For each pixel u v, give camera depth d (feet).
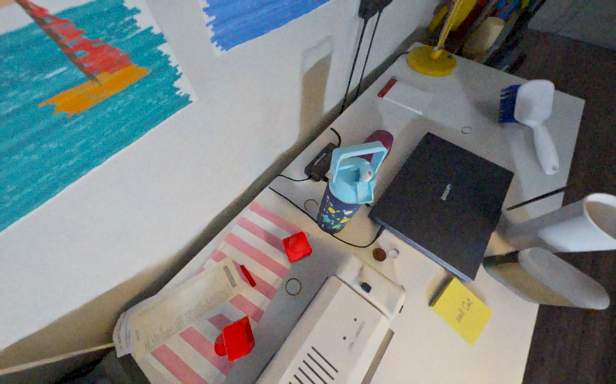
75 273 0.847
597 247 0.968
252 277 1.221
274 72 1.073
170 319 1.113
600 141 4.944
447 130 1.798
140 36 0.562
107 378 1.079
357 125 1.826
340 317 0.942
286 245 1.186
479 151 1.687
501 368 1.027
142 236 1.022
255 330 1.102
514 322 1.120
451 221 1.315
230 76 0.875
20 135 0.498
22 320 0.786
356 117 1.874
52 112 0.517
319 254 1.292
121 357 1.179
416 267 1.256
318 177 1.466
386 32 1.959
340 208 0.931
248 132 1.198
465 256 1.211
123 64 0.569
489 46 2.829
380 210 1.351
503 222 1.394
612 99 5.671
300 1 0.922
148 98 0.669
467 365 1.033
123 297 1.188
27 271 0.697
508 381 1.004
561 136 1.766
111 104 0.601
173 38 0.632
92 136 0.611
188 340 1.075
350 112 1.906
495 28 2.657
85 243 0.803
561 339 3.082
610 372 2.901
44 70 0.467
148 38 0.579
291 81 1.235
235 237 1.336
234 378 1.009
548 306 3.289
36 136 0.520
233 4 0.706
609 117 5.335
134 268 1.115
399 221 1.315
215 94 0.869
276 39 0.953
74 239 0.759
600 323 3.179
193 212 1.236
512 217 1.412
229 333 0.959
